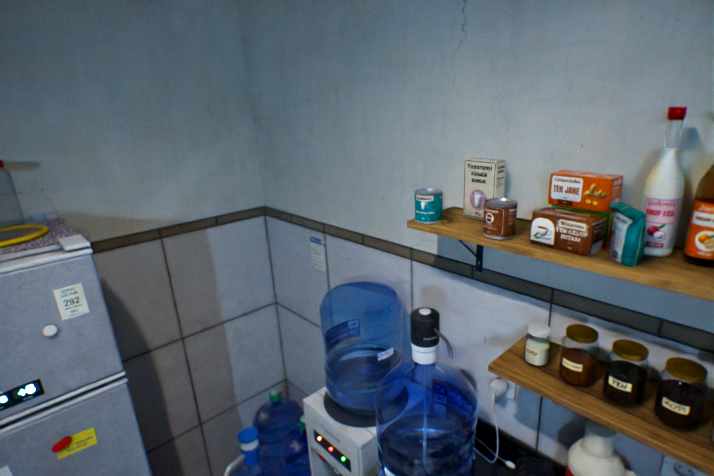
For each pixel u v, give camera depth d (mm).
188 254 1929
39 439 1110
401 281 1538
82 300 1113
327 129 1625
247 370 2279
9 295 1006
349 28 1409
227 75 1885
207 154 1895
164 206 1814
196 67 1789
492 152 1143
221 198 1982
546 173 1050
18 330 1032
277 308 2325
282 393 2481
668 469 1006
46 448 1126
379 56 1345
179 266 1911
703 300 878
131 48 1615
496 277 1235
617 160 928
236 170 2005
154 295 1861
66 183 1561
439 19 1157
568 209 939
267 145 1972
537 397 1238
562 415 1191
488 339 1315
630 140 900
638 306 973
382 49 1329
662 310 939
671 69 820
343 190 1648
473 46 1105
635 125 887
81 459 1192
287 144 1850
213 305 2065
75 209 1596
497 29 1048
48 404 1108
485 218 978
